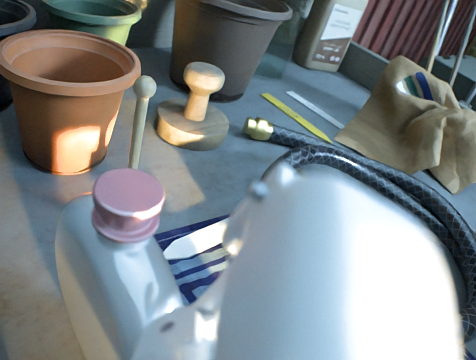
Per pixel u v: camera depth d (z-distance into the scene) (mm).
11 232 226
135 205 114
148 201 117
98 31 342
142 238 119
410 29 1416
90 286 132
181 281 236
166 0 497
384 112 527
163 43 541
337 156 358
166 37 538
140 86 195
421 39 1568
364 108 545
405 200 373
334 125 497
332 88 616
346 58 686
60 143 255
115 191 116
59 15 320
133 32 494
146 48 521
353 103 590
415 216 371
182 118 361
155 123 366
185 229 273
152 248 127
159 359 74
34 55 270
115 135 339
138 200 116
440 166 464
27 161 279
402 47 1457
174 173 321
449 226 337
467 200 449
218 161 354
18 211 240
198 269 248
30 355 173
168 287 123
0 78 292
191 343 78
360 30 1134
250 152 383
